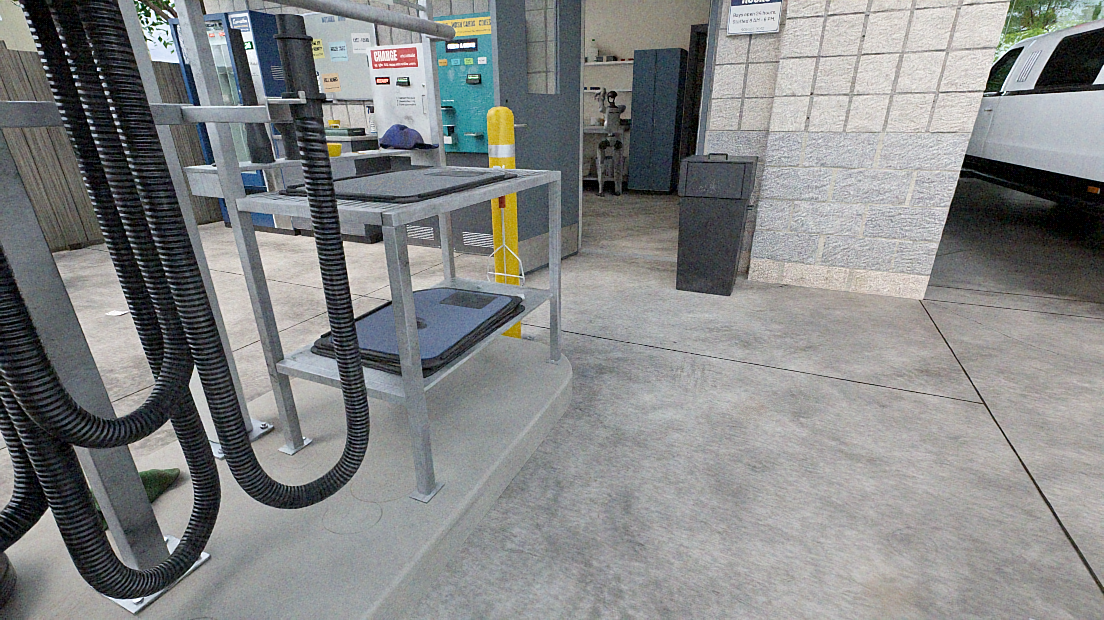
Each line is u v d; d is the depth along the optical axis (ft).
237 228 4.245
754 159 9.544
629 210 19.461
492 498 4.872
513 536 4.536
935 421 6.167
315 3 4.117
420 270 12.231
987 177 18.907
